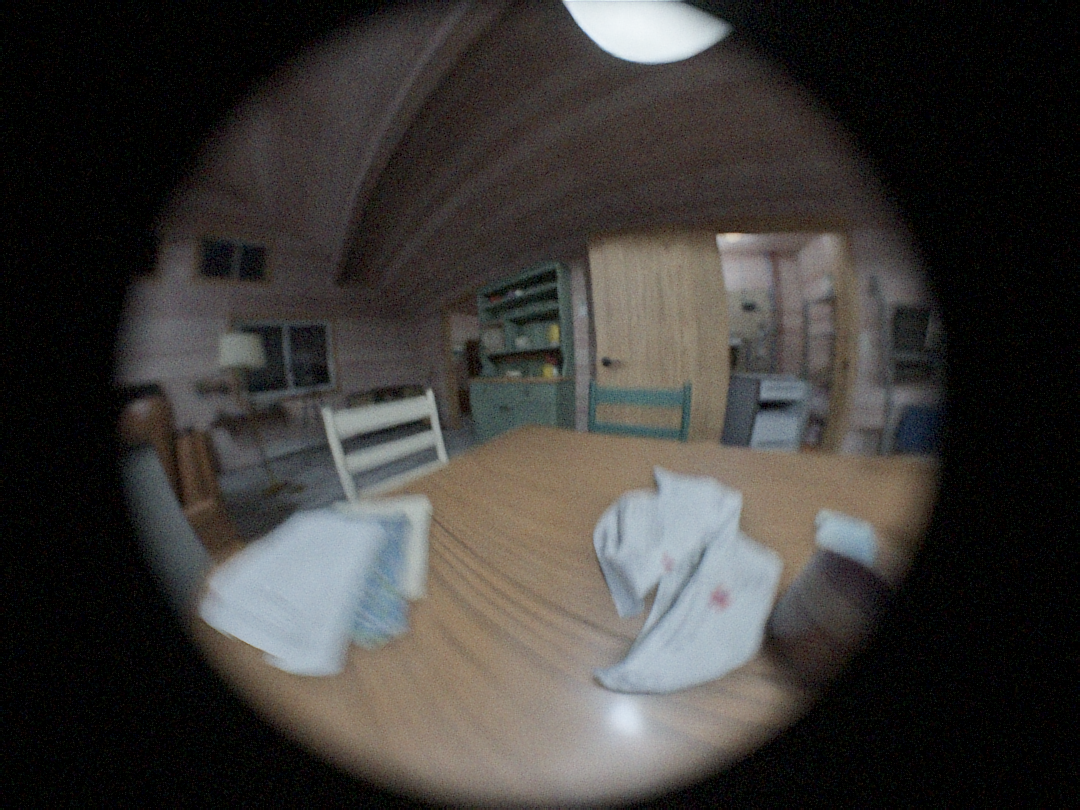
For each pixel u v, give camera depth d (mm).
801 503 150
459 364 4465
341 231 1416
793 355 1294
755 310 1477
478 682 69
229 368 756
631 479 335
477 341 4389
